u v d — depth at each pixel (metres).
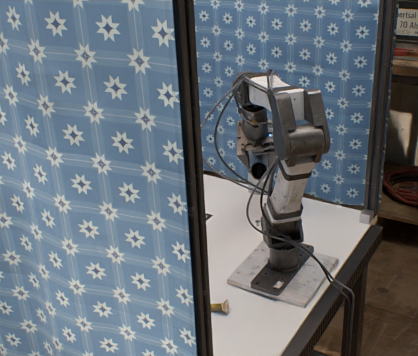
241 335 1.264
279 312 1.321
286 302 1.349
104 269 0.916
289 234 1.417
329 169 1.682
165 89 0.725
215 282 1.422
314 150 1.180
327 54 1.552
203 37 1.724
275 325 1.286
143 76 0.734
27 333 1.105
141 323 0.936
